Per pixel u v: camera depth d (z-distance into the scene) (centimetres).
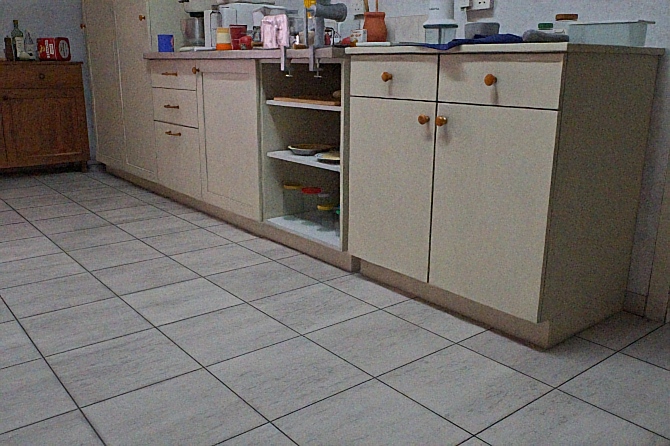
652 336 193.2
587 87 167.8
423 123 195.9
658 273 201.4
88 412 148.8
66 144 455.6
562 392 159.7
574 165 172.0
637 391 160.3
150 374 167.4
